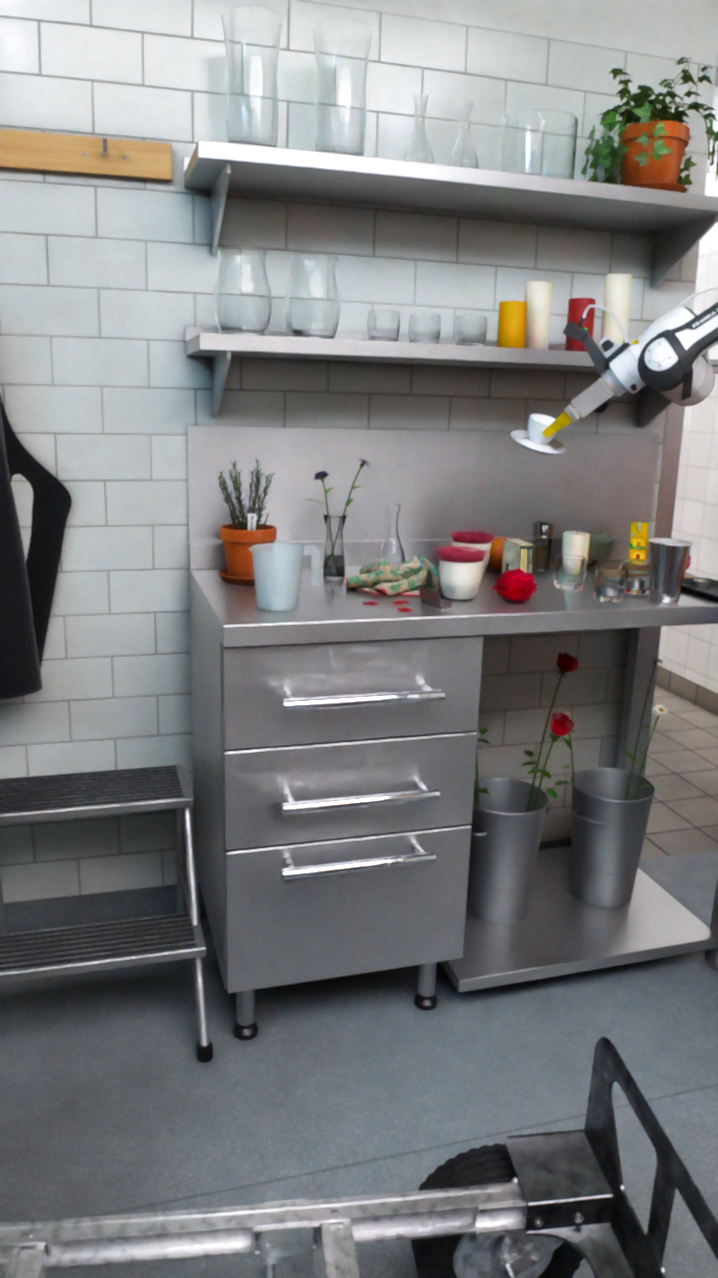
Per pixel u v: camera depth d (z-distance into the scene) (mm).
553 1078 1768
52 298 1859
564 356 1922
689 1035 1898
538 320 1982
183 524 2047
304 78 1887
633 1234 1104
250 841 1692
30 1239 1088
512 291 2125
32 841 2128
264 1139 1600
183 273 1917
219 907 1796
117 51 1780
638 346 1721
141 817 2189
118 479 1984
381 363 2082
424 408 2136
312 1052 1825
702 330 1572
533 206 1962
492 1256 1226
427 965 1943
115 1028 1877
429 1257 1230
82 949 1754
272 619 1613
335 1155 1570
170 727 2154
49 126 1780
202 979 1826
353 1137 1611
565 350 2032
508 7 1964
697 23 2089
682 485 4094
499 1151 1273
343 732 1690
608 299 2035
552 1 1987
